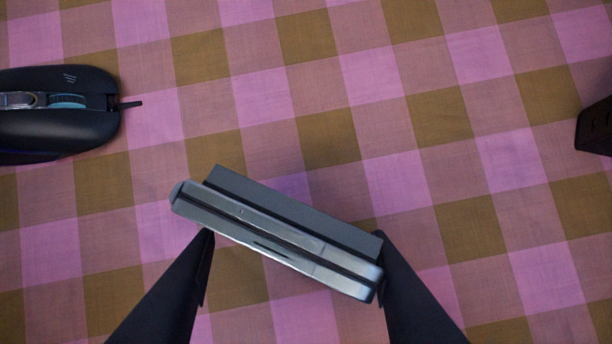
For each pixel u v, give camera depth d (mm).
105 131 281
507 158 288
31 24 317
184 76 305
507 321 267
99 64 309
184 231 283
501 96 297
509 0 311
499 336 265
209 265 159
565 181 284
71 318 274
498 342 265
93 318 273
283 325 270
